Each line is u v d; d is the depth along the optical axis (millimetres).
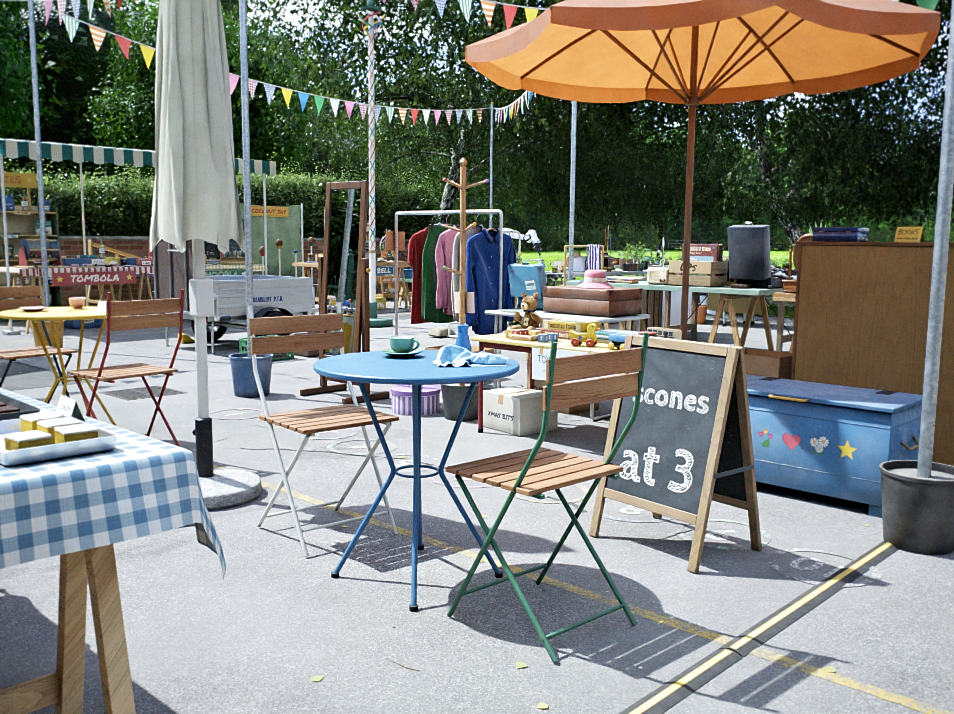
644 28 3905
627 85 6039
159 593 2833
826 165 13215
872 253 4562
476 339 5131
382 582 2941
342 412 3409
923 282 4408
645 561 3156
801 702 2198
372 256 11385
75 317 4456
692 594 2864
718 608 2757
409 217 18550
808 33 5135
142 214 14408
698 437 3114
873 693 2241
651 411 3287
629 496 3299
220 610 2709
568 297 5768
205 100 3600
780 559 3187
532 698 2206
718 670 2349
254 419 5550
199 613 2686
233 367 6285
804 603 2773
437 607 2746
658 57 5754
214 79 3601
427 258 6519
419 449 3024
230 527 3484
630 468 3322
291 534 3408
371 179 11258
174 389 6593
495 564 2990
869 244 4564
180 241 3581
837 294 4703
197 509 1611
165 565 3075
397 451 4751
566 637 2547
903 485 3241
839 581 2958
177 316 4396
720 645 2504
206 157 3609
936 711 2157
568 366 2326
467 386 5494
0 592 2828
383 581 2950
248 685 2257
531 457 2353
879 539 3411
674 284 7162
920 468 3310
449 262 6464
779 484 3954
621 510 3743
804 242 4794
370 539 3360
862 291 4613
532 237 11416
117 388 6631
